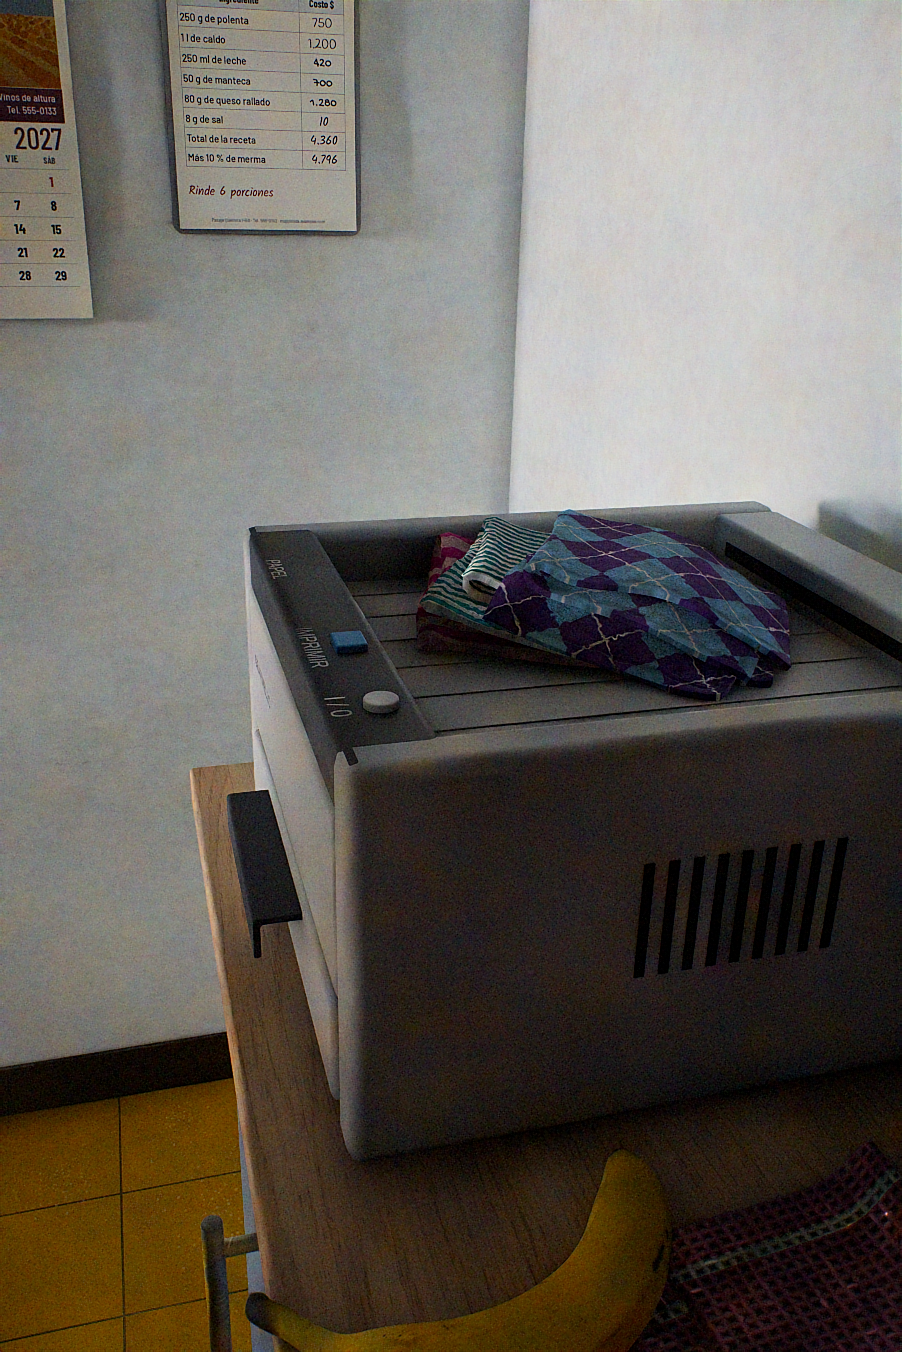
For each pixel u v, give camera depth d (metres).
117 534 1.506
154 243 1.389
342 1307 0.477
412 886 0.485
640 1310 0.447
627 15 1.151
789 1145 0.564
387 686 0.537
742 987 0.557
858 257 0.829
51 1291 1.507
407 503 1.594
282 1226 0.514
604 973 0.531
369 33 1.366
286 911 0.613
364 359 1.506
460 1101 0.537
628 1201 0.486
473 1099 0.538
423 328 1.511
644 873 0.514
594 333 1.294
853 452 0.854
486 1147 0.558
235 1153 1.727
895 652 0.656
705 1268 0.493
